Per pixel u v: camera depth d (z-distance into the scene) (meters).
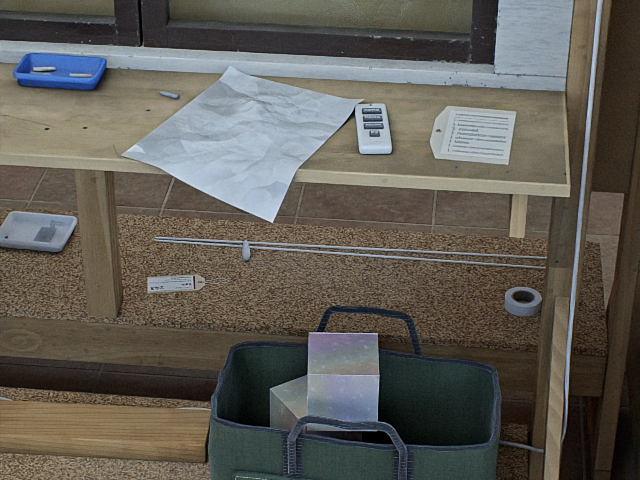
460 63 2.176
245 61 2.180
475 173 1.953
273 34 2.183
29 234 2.840
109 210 2.518
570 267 2.298
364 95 2.135
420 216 3.480
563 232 2.267
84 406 2.510
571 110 2.162
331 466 2.238
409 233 2.852
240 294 2.682
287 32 2.180
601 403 2.610
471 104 2.113
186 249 2.804
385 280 2.721
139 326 2.630
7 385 2.953
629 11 2.228
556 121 2.072
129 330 2.637
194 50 2.209
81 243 2.547
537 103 2.116
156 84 2.162
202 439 2.441
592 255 2.791
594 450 2.684
